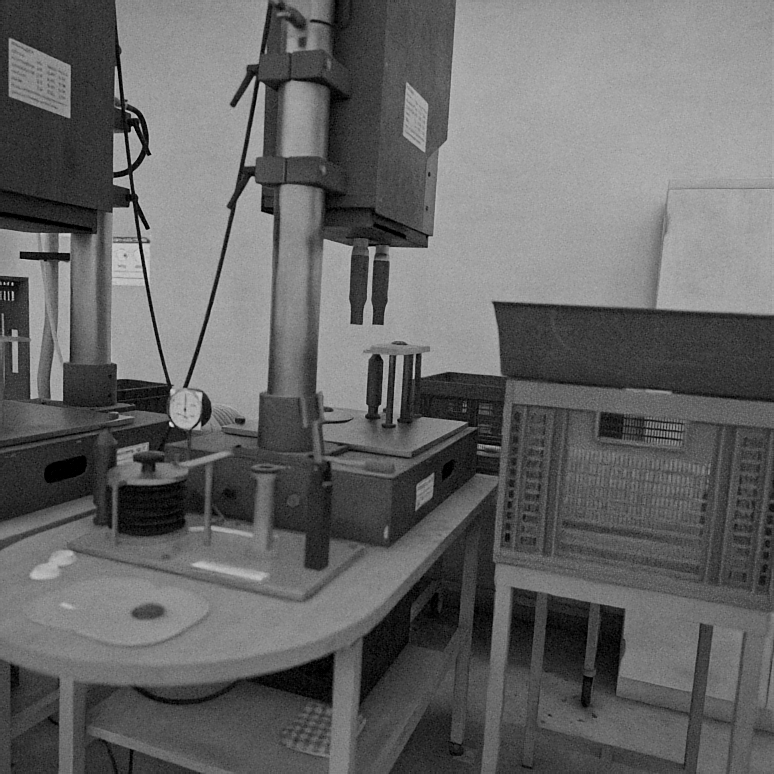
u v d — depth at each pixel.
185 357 2.973
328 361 2.735
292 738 1.167
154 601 0.892
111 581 0.950
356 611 0.906
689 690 1.960
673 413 0.982
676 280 1.880
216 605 0.899
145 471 1.103
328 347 2.730
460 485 1.597
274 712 1.253
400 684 1.372
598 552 1.047
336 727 0.974
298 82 1.165
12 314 1.855
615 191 2.307
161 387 1.951
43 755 1.641
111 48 1.447
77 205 1.403
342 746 0.973
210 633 0.822
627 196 2.295
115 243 3.051
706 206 1.839
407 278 2.590
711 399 0.963
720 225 1.831
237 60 2.762
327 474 1.013
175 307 2.969
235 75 2.771
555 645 2.354
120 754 1.661
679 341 1.000
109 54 1.444
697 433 0.982
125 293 3.057
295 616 0.881
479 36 2.420
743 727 0.992
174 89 2.877
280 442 1.222
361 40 1.233
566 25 2.316
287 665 0.800
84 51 1.382
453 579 2.628
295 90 1.168
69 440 1.298
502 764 1.708
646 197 2.275
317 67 1.137
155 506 1.068
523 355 1.089
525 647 2.327
